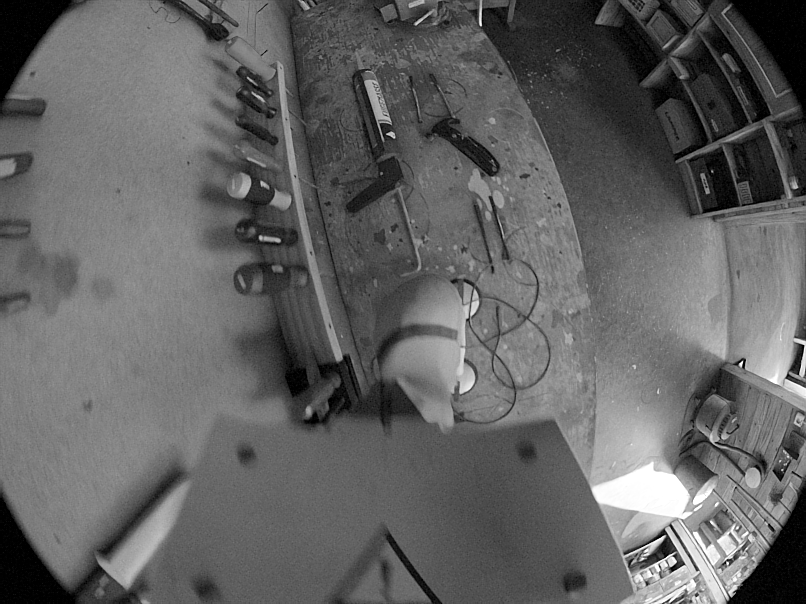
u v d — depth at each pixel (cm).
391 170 44.4
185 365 17.5
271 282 23.4
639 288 119.7
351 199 50.4
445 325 25.1
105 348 10.5
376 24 43.5
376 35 44.1
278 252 31.1
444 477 6.2
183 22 13.7
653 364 121.0
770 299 76.9
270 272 23.1
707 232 99.4
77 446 6.0
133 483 8.9
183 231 19.7
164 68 14.0
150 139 14.8
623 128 107.5
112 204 11.8
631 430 127.7
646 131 102.7
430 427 9.5
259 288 21.8
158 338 15.5
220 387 20.7
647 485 125.5
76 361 7.9
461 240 47.2
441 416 15.5
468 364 49.2
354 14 43.9
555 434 7.2
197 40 17.5
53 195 6.1
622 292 122.9
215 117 23.9
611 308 125.6
